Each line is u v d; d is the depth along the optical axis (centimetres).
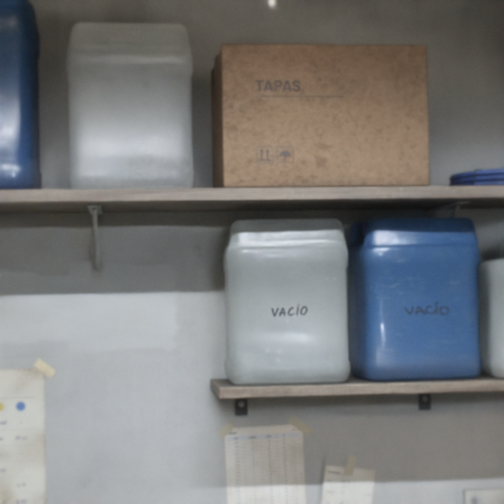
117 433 243.8
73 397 243.1
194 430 245.5
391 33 252.6
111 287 244.6
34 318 242.8
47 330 243.0
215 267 247.0
